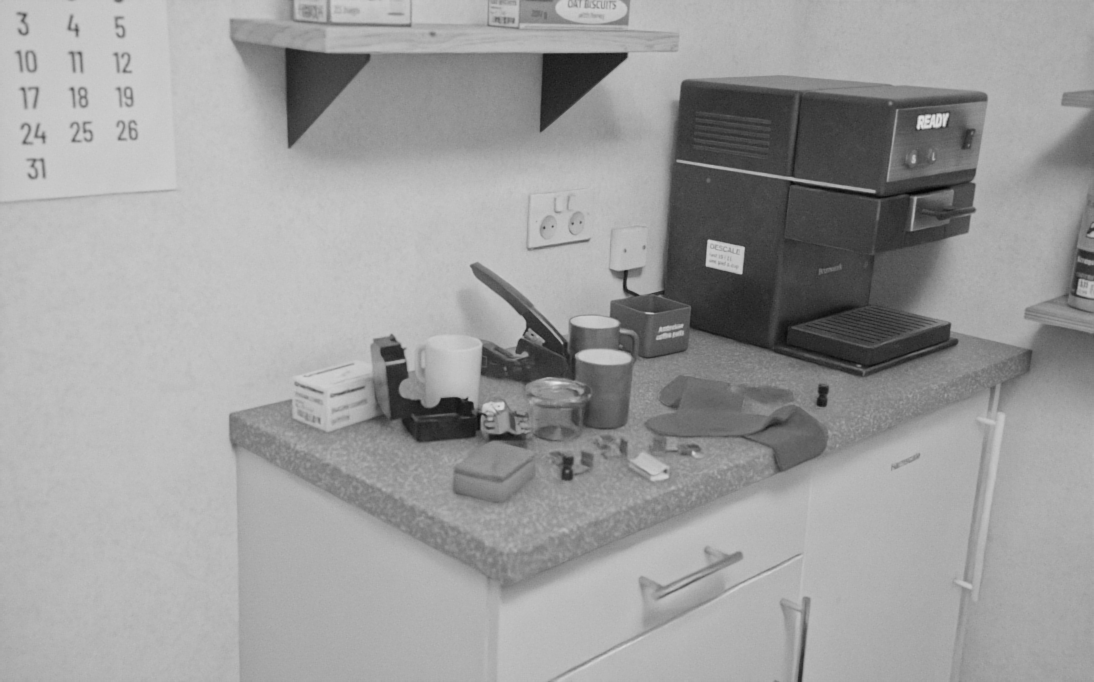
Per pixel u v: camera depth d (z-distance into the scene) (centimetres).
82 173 140.0
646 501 140.0
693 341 204.1
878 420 175.7
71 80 136.9
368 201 169.4
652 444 154.9
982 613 228.1
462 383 162.9
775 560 168.2
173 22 143.9
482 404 168.5
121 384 149.4
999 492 221.6
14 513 143.8
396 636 143.2
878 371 191.5
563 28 170.1
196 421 157.9
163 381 153.2
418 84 171.1
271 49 153.6
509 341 195.7
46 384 142.8
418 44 144.6
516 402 169.9
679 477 146.2
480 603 130.9
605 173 203.1
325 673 155.8
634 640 148.5
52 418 144.3
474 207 183.8
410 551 138.6
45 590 148.8
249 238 157.3
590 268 205.8
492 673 131.7
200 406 157.8
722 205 202.2
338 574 150.1
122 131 142.2
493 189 185.7
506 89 183.1
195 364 155.9
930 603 211.3
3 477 141.9
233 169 153.5
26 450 143.0
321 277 166.6
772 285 197.8
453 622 134.9
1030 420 215.4
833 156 186.1
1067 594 216.2
